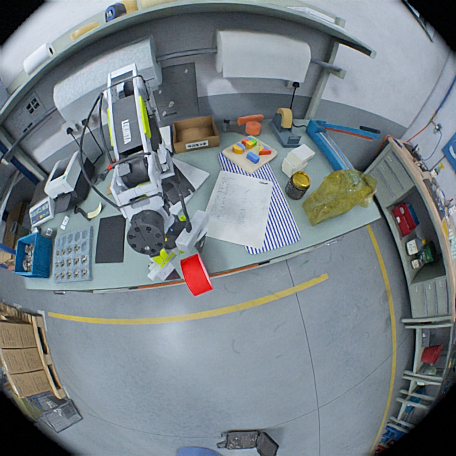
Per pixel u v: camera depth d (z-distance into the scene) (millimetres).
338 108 819
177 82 570
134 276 470
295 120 836
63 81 220
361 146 1250
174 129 704
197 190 606
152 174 226
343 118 907
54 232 523
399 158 891
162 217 266
